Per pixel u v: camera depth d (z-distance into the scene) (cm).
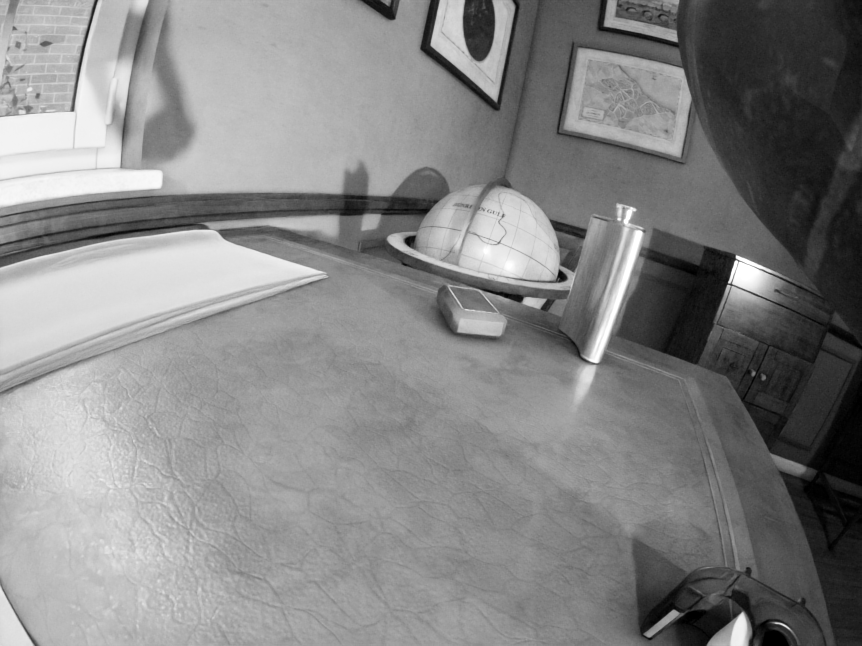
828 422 132.4
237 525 12.5
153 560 9.6
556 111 175.8
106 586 7.7
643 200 167.5
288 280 38.8
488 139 161.0
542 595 11.9
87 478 11.4
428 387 25.7
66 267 29.7
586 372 32.6
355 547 13.0
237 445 16.7
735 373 110.6
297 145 71.0
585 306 37.6
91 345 19.5
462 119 131.9
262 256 46.6
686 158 150.7
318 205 81.5
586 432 23.5
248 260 43.7
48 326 19.5
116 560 8.8
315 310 34.5
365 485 16.3
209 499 13.2
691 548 14.1
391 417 21.7
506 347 34.8
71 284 26.8
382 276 49.4
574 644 9.8
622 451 21.8
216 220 59.8
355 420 20.8
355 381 24.6
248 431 17.8
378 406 22.5
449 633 10.1
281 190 72.1
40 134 31.2
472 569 12.9
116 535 9.8
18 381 14.0
